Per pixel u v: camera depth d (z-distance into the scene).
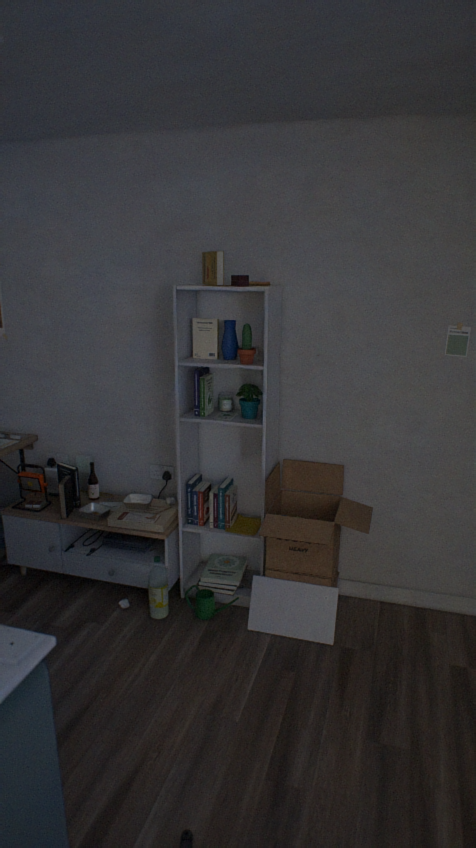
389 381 2.763
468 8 1.414
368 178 2.555
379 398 2.799
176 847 1.741
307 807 1.878
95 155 2.888
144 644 2.700
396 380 2.753
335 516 2.994
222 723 2.232
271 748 2.115
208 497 3.032
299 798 1.911
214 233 2.819
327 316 2.768
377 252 2.626
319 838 1.772
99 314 3.114
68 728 2.198
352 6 1.418
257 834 1.785
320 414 2.905
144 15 1.480
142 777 1.987
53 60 1.811
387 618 2.912
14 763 1.220
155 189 2.846
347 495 2.977
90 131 2.802
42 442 3.446
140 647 2.678
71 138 2.900
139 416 3.207
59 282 3.133
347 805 1.885
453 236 2.518
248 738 2.161
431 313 2.628
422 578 2.977
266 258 2.779
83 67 1.879
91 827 1.801
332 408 2.879
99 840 1.759
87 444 3.356
